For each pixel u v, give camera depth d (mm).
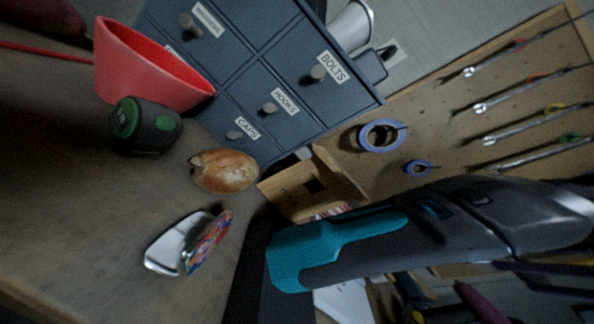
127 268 92
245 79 222
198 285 111
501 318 314
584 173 329
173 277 104
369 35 209
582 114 293
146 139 129
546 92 291
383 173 416
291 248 120
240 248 157
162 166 156
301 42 191
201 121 264
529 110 306
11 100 106
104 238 93
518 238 68
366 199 192
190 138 221
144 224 112
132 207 114
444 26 298
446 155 368
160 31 223
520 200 71
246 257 141
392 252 89
